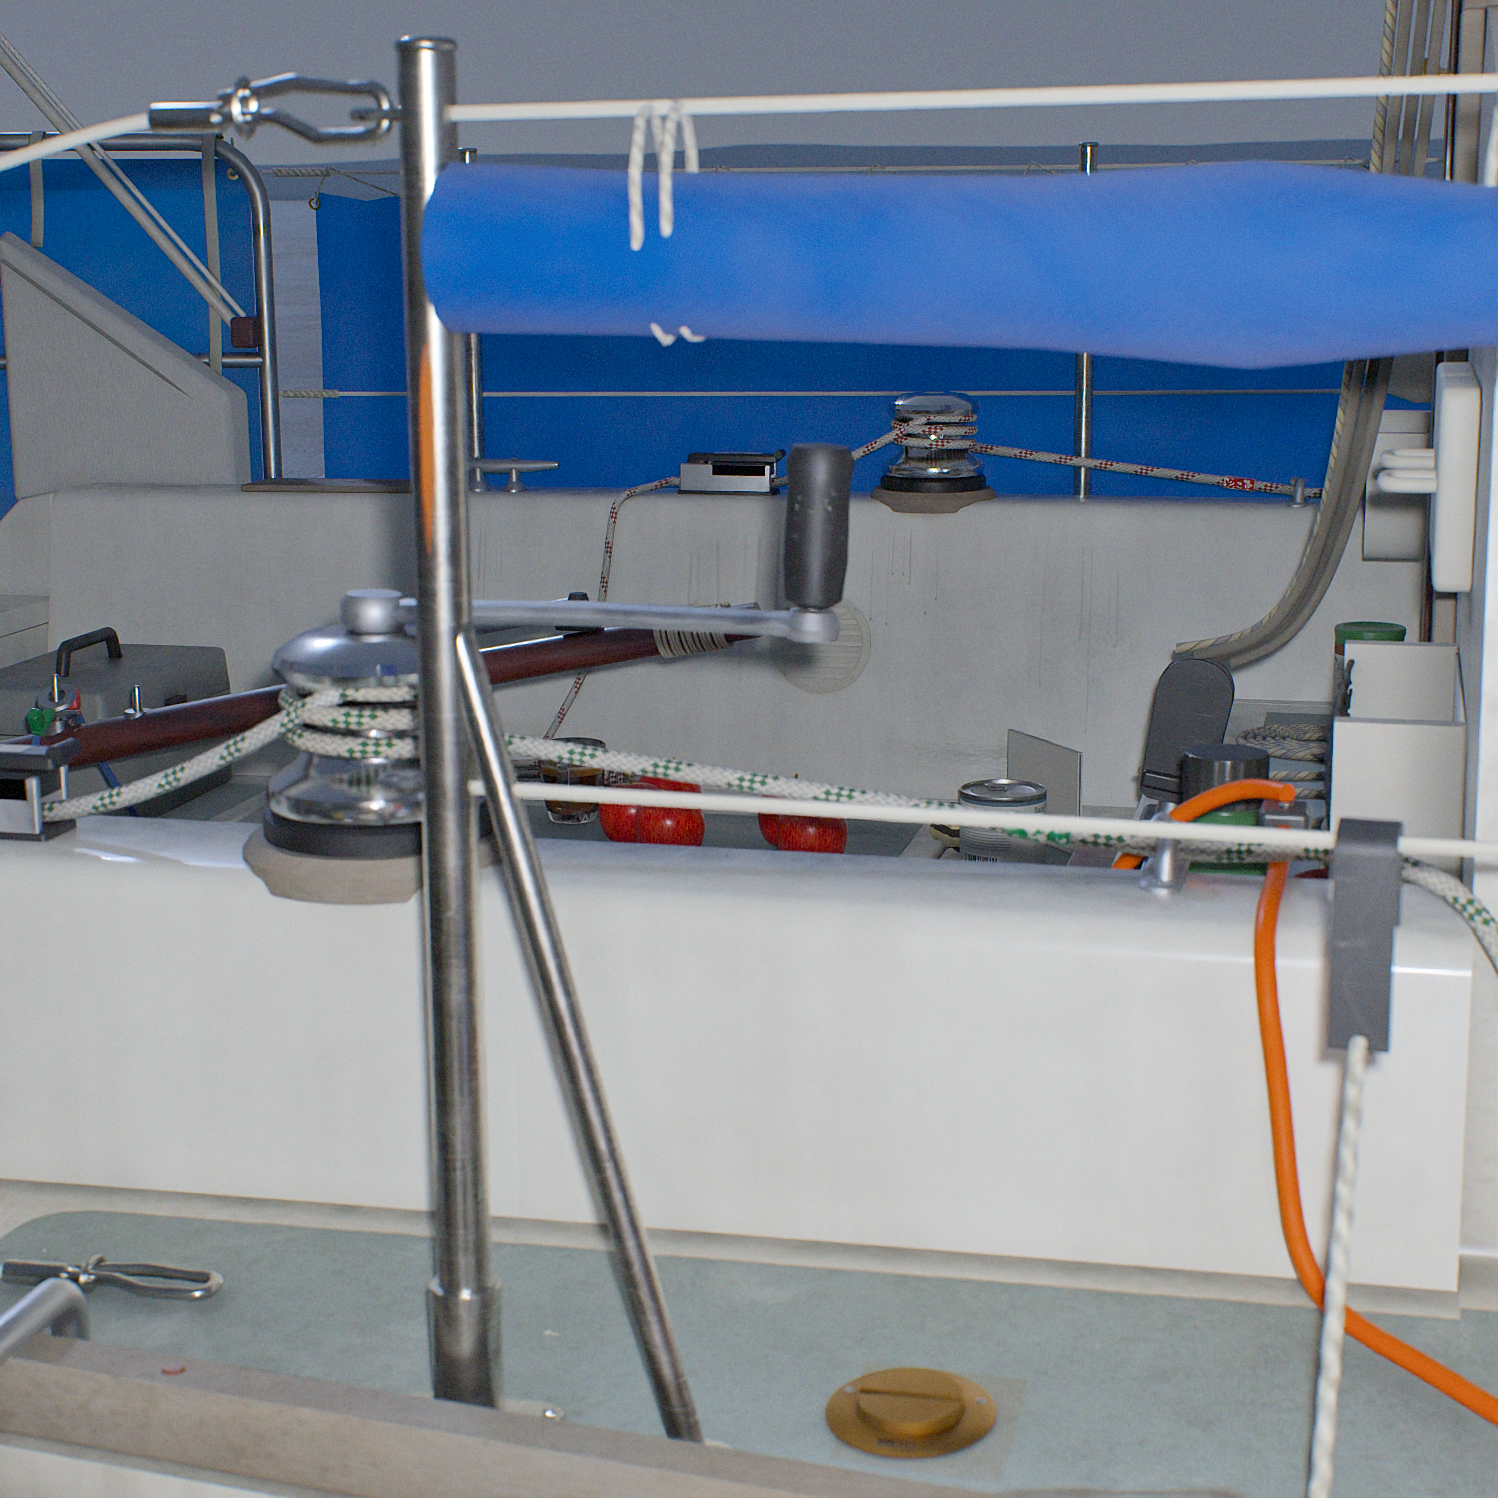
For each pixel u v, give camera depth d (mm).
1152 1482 1185
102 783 3026
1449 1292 1348
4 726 3039
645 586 3302
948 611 3219
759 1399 1267
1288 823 1493
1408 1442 1210
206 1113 1506
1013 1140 1391
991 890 1420
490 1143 1466
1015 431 3546
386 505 3358
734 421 3564
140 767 3099
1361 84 999
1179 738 2324
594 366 3565
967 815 1106
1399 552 2709
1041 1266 1391
